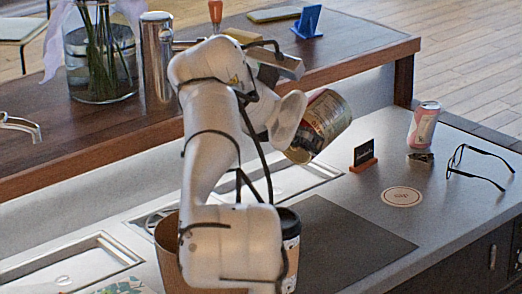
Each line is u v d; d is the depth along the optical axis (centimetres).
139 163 211.3
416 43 258.1
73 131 207.7
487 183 220.1
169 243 178.7
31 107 220.7
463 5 641.0
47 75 224.3
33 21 481.7
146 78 214.0
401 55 255.5
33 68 552.4
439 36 583.7
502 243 215.3
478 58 548.1
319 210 210.9
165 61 211.7
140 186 213.5
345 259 192.5
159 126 209.0
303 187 226.2
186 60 123.9
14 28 472.7
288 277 179.8
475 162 230.0
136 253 196.7
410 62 261.0
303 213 209.8
